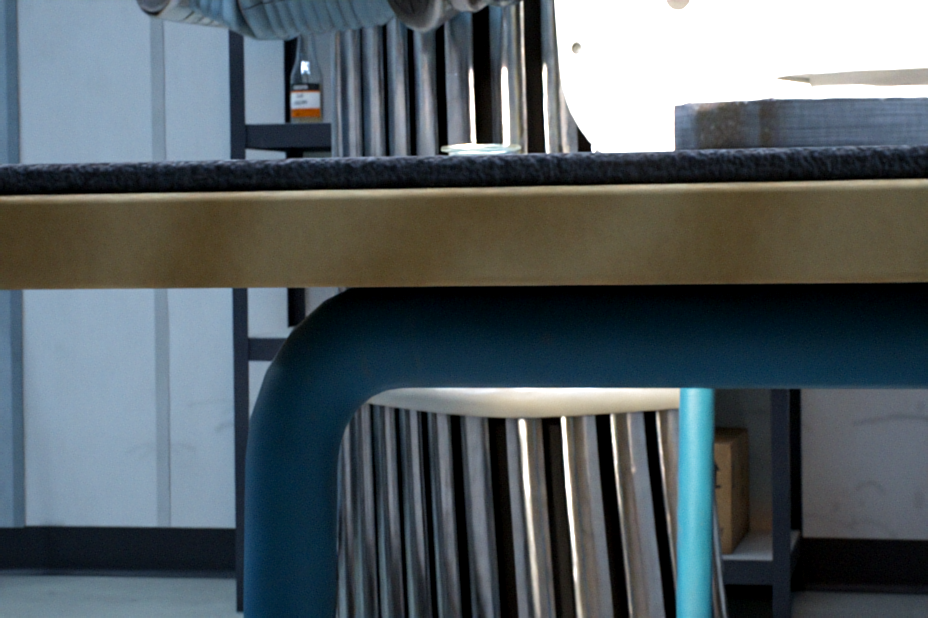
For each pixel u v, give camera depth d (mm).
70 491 5450
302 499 573
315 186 481
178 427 5388
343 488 1981
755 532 5028
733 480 4751
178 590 5205
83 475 5442
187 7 1840
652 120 1166
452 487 1815
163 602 5047
